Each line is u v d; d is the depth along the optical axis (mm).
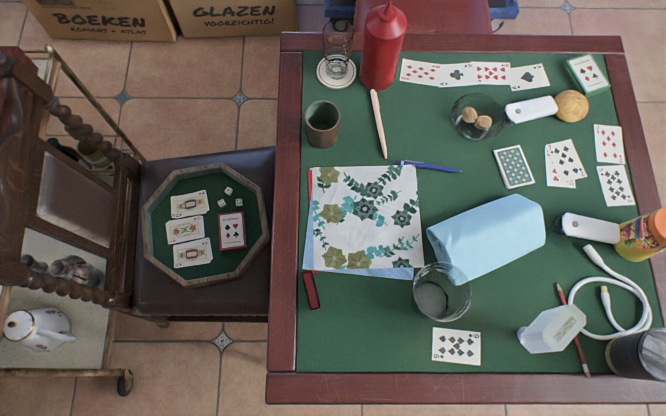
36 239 1514
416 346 920
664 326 941
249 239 1239
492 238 923
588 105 1102
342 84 1105
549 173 1044
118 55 1981
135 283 1224
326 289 953
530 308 947
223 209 1265
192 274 1207
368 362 909
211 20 1921
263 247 1236
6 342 1410
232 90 1935
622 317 944
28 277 856
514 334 930
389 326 931
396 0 1513
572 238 996
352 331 927
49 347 1328
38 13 1858
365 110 1088
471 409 1557
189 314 1218
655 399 895
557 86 1117
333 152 1052
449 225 952
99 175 1589
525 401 890
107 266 1156
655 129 1909
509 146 1064
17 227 846
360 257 971
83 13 1851
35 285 879
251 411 1544
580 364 914
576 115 1062
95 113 1890
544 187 1033
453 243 919
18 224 849
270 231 1259
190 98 1921
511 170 1038
